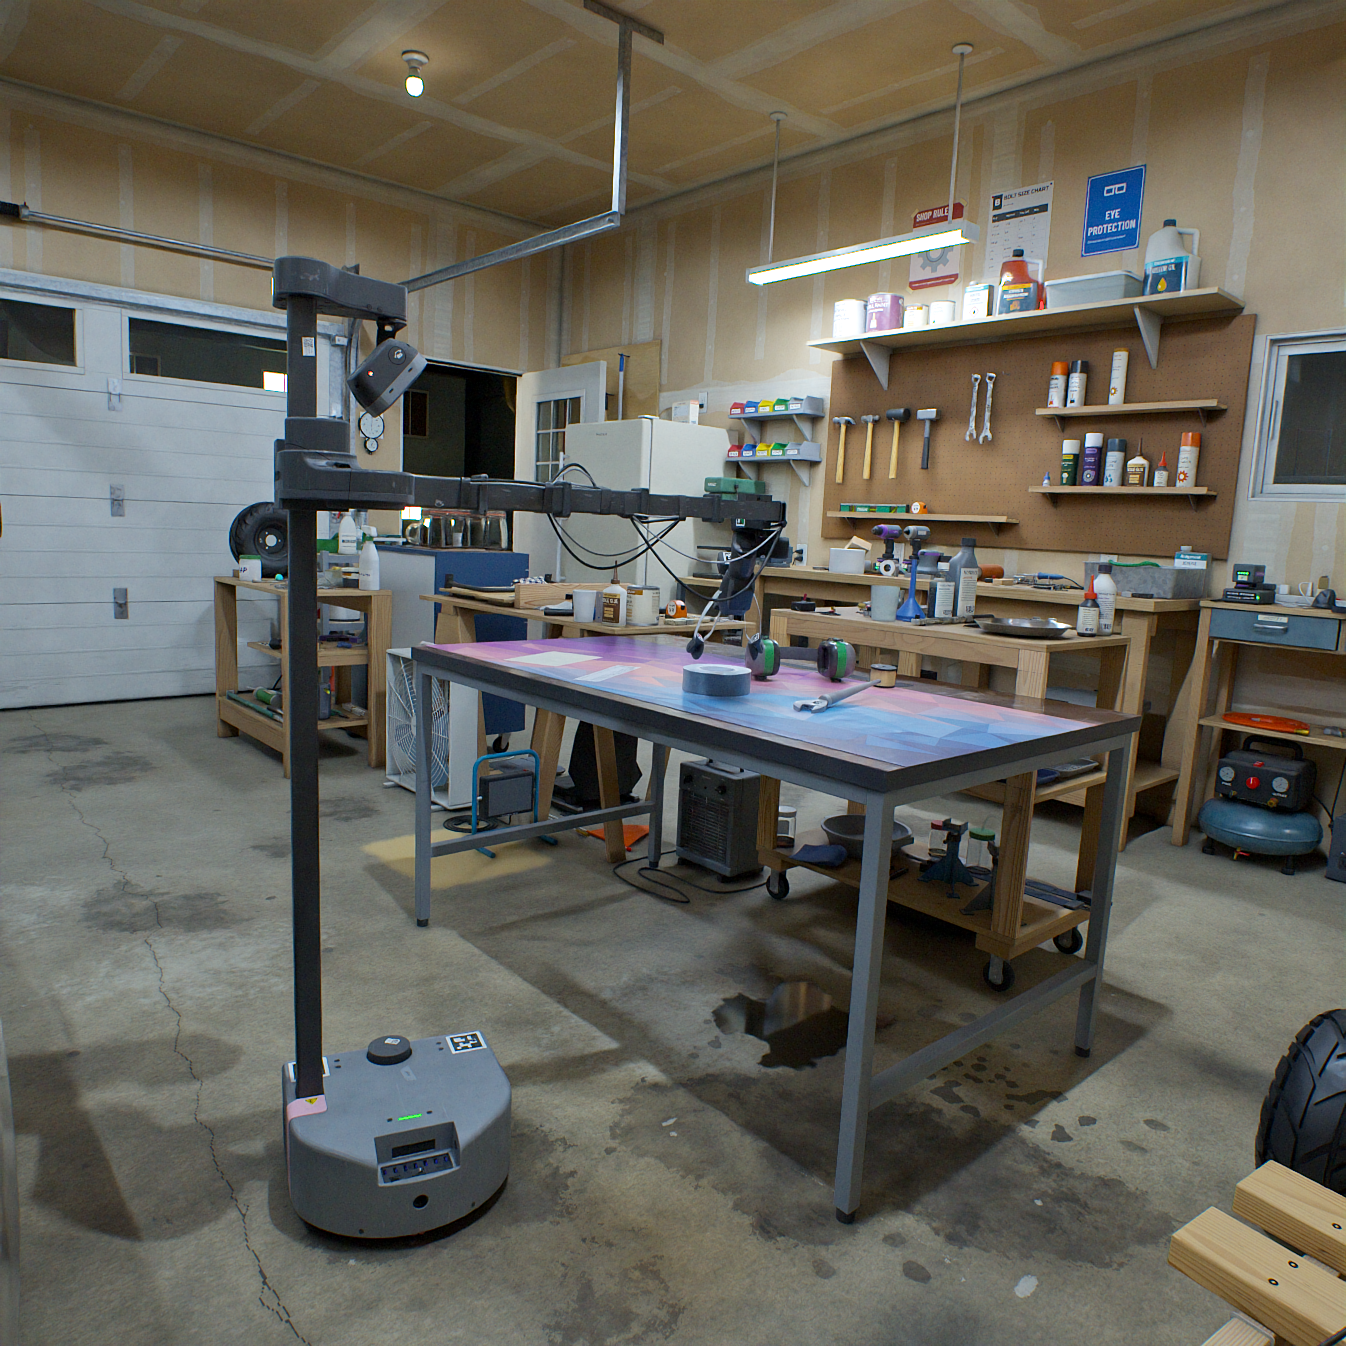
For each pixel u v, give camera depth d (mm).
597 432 5321
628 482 5150
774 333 5297
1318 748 3481
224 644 4480
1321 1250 1060
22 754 4055
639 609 3114
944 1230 1510
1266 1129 1474
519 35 3937
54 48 4165
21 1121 1656
